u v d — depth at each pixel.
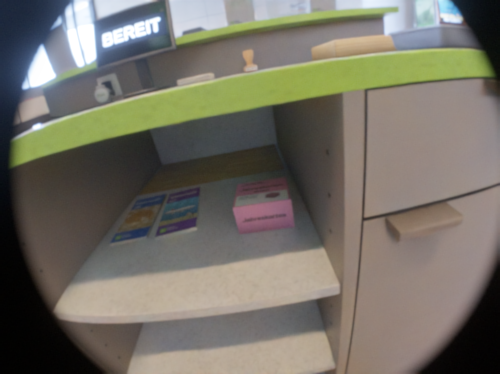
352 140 0.220
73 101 0.805
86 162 0.529
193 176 0.804
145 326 0.606
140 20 0.582
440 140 0.227
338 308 0.359
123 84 0.800
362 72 0.194
